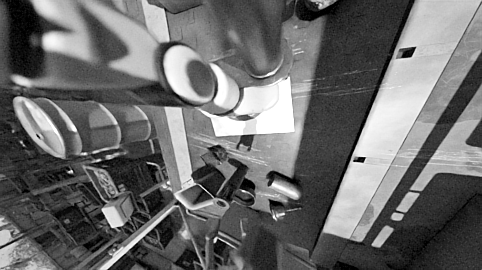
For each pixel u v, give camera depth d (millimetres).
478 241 278
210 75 126
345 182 384
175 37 407
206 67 117
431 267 348
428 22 231
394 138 307
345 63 289
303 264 738
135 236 1324
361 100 303
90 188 1684
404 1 232
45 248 5151
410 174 321
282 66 170
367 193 374
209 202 444
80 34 50
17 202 4455
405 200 346
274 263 66
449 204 316
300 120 366
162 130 615
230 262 2276
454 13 219
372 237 418
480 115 249
